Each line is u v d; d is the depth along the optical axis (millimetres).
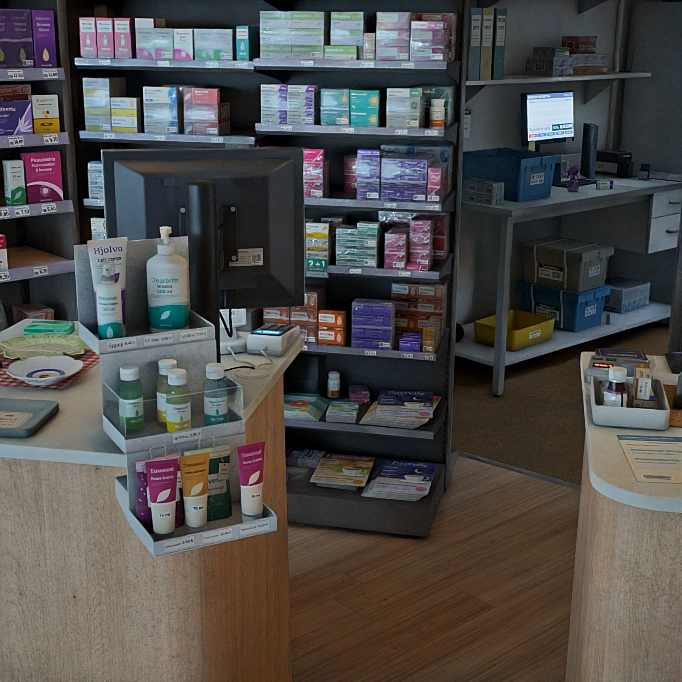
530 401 5217
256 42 3589
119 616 2089
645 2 6201
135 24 3585
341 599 3412
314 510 3853
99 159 4149
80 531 2053
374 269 3628
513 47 5722
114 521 2034
